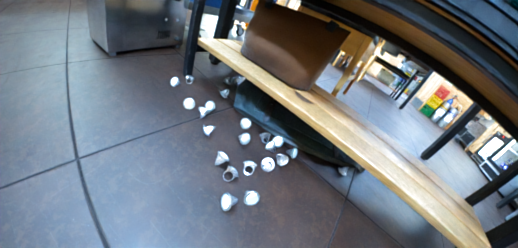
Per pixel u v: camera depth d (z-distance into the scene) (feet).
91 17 1.360
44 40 1.222
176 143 1.029
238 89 1.726
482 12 0.324
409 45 1.104
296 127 1.482
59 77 0.981
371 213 1.142
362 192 1.302
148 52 1.841
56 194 0.508
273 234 0.805
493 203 2.704
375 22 1.180
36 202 0.437
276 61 1.287
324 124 1.040
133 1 1.345
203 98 1.521
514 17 0.252
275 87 1.208
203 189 0.867
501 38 0.305
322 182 1.237
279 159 1.221
